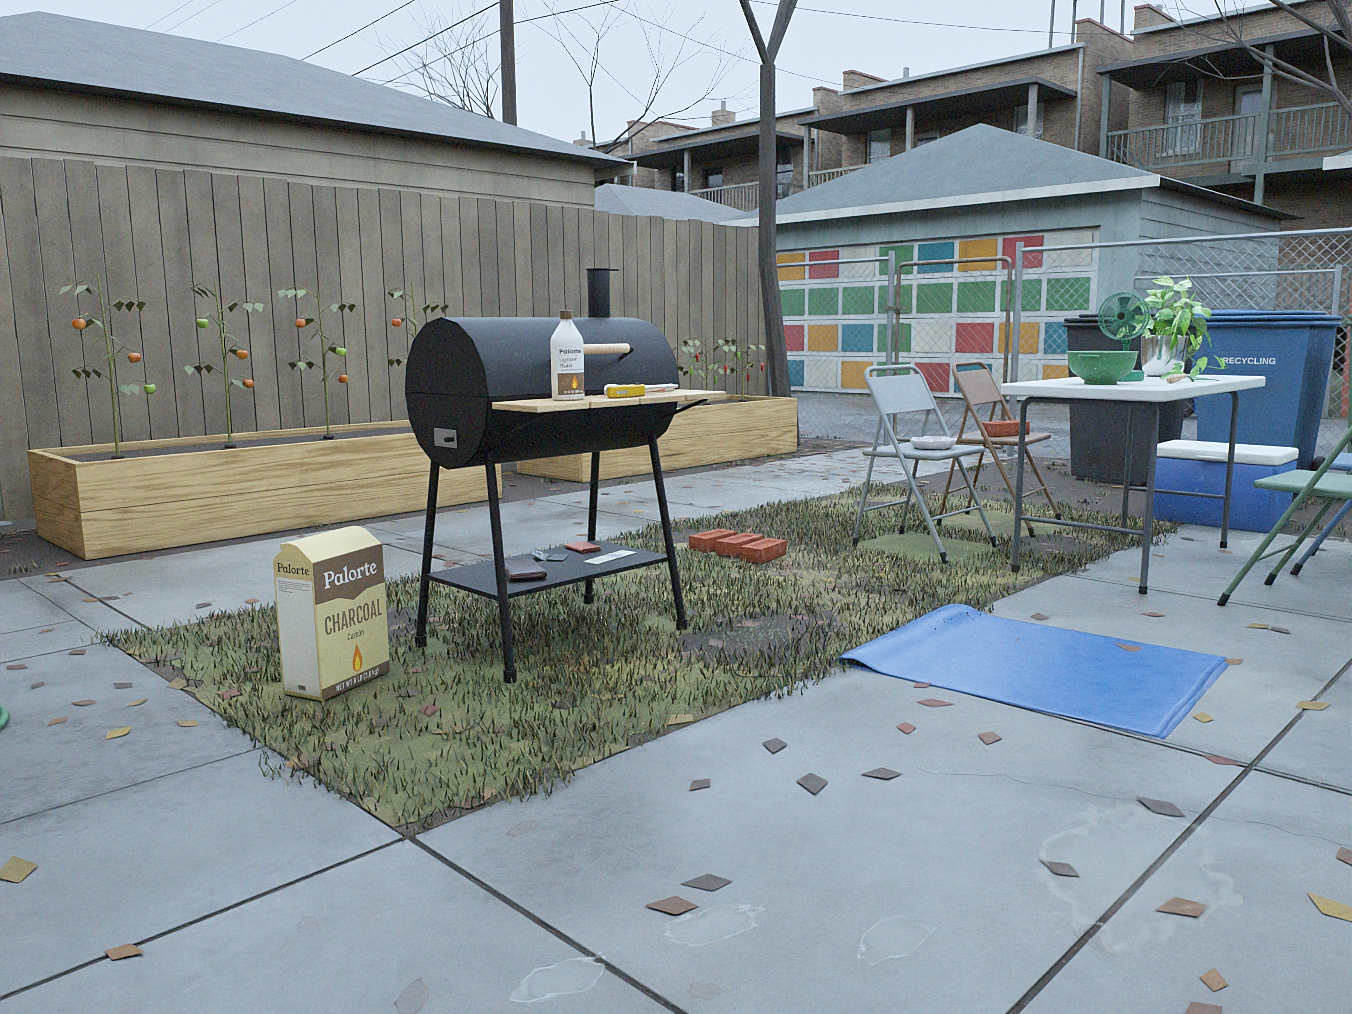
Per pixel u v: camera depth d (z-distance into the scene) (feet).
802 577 12.889
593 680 9.145
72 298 16.735
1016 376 24.343
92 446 16.355
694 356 24.748
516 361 8.949
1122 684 8.858
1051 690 8.734
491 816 6.579
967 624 10.667
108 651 10.085
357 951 5.141
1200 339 13.419
